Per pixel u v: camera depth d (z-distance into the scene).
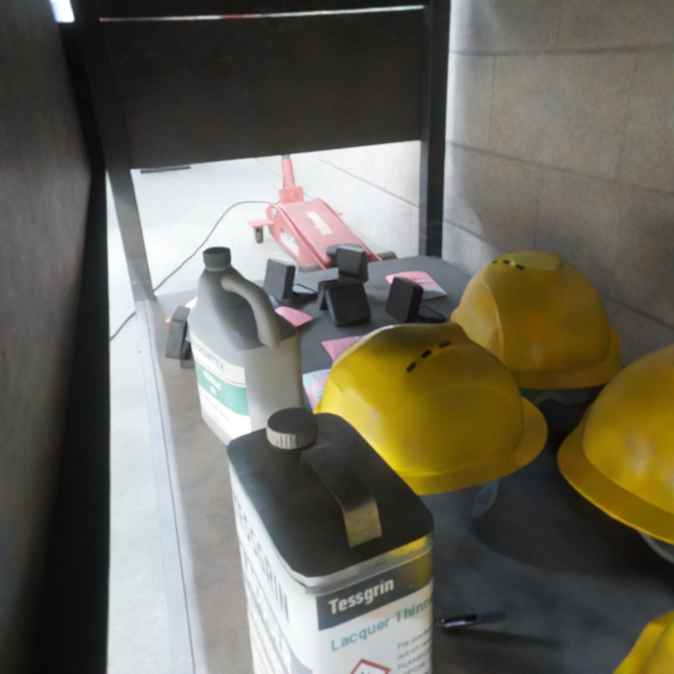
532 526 0.743
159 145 1.414
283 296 1.373
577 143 1.169
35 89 0.657
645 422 0.644
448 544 0.723
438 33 1.460
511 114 1.345
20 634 0.264
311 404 0.994
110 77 1.299
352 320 1.273
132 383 1.390
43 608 0.299
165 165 1.434
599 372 0.890
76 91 1.330
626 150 1.063
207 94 1.404
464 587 0.668
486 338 0.930
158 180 3.571
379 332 0.752
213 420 0.932
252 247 2.290
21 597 0.272
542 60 1.227
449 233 1.695
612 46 1.061
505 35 1.325
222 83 1.404
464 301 1.006
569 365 0.888
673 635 0.434
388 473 0.458
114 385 1.387
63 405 0.448
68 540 0.337
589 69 1.115
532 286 0.907
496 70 1.373
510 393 0.722
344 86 1.484
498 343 0.913
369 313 1.284
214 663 0.606
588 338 0.884
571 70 1.157
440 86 1.508
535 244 1.338
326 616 0.389
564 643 0.607
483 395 0.697
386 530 0.405
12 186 0.415
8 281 0.347
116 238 2.493
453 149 1.600
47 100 0.753
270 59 1.415
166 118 1.398
